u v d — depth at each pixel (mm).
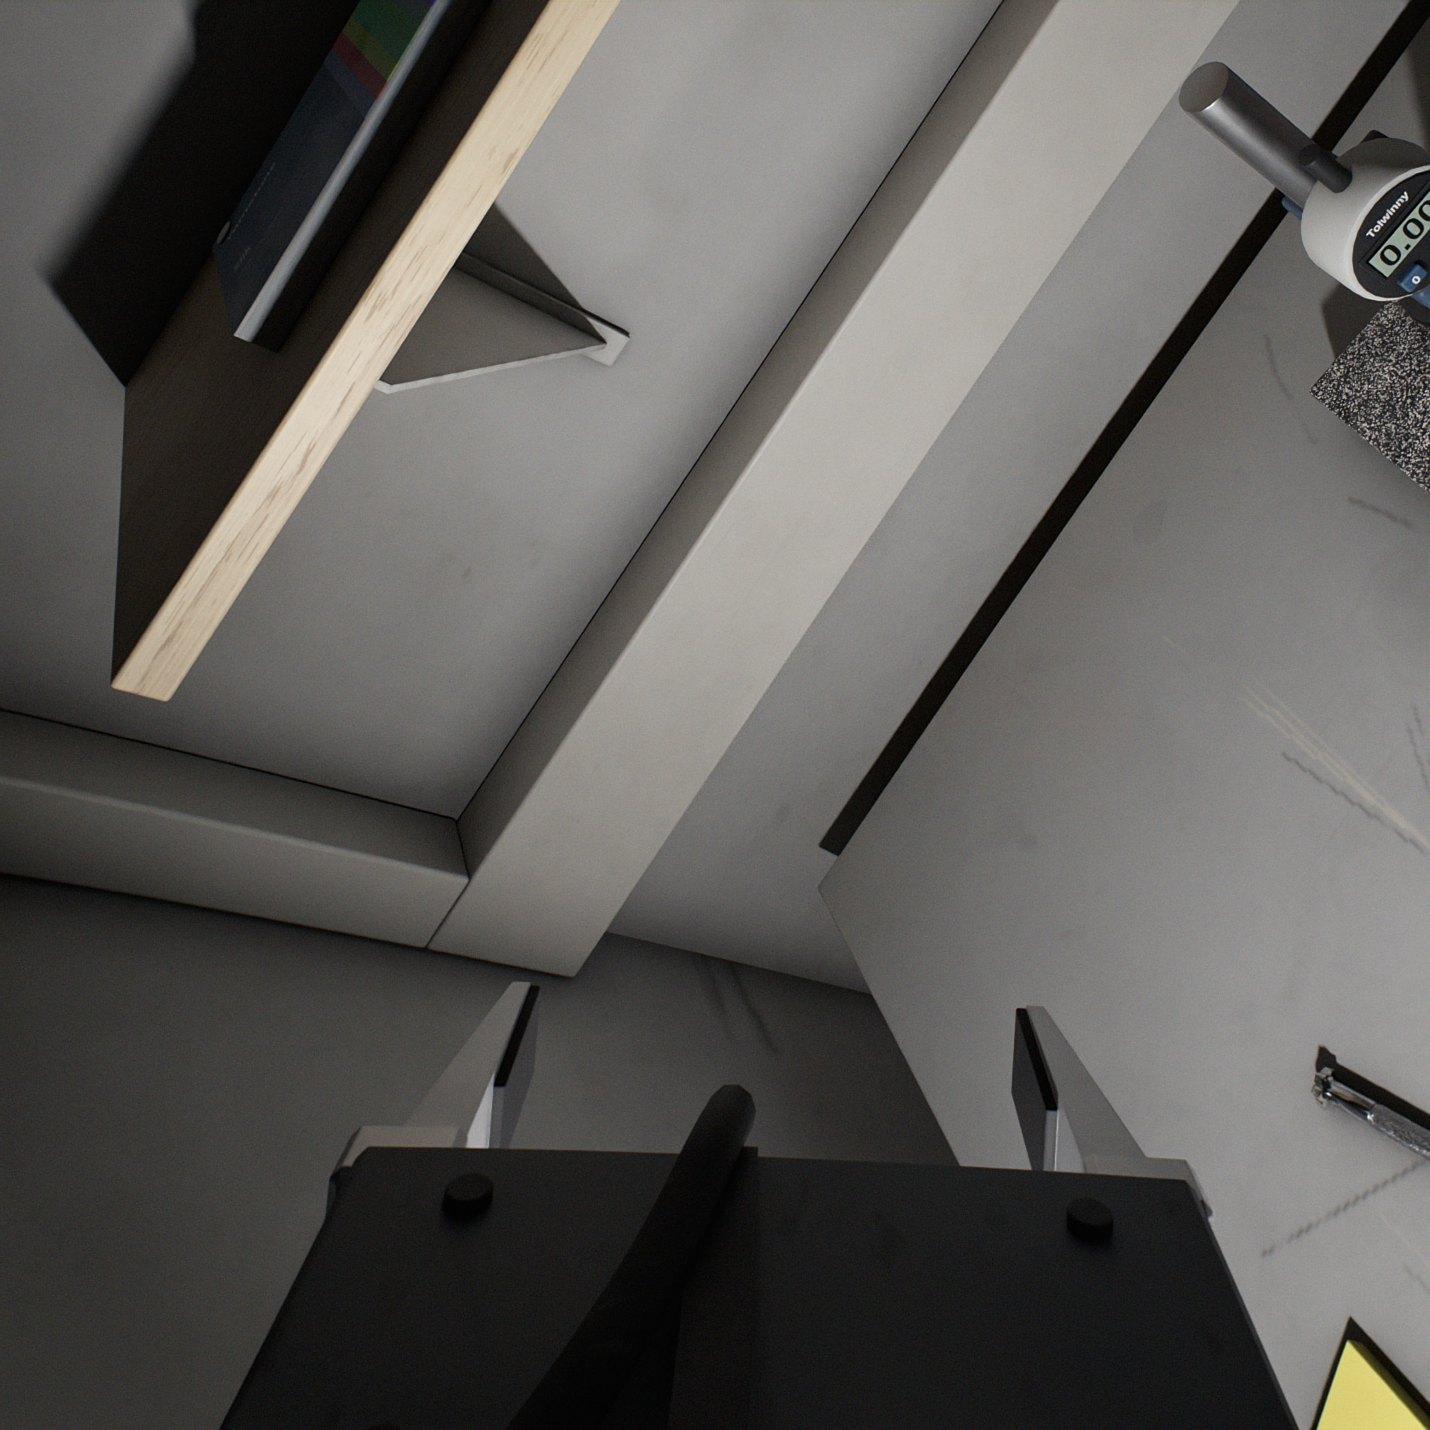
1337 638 718
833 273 792
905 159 788
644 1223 174
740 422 798
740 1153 198
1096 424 934
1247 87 599
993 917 802
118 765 717
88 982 666
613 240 744
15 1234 563
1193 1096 676
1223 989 687
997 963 788
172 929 718
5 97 609
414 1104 713
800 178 775
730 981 959
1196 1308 178
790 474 786
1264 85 884
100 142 629
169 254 658
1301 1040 651
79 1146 601
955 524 917
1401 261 564
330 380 471
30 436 664
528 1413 145
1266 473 791
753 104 747
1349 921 656
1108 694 807
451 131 471
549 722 812
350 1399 158
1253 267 862
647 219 747
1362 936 649
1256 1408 165
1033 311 877
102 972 674
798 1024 964
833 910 895
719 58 730
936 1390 163
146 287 660
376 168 504
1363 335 732
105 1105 621
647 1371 162
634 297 761
